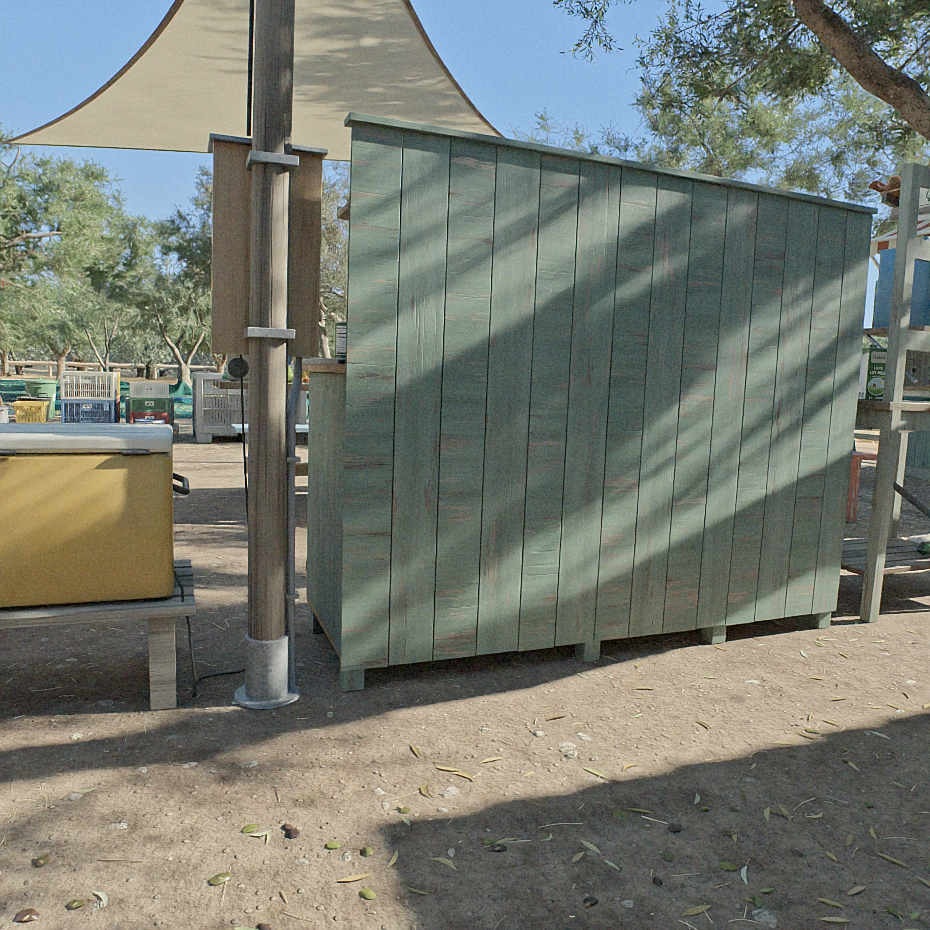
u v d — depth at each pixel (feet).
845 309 7.719
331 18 11.039
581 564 6.852
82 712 5.565
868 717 5.981
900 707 6.170
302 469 13.925
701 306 7.006
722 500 7.394
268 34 5.302
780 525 7.737
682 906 3.720
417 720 5.722
